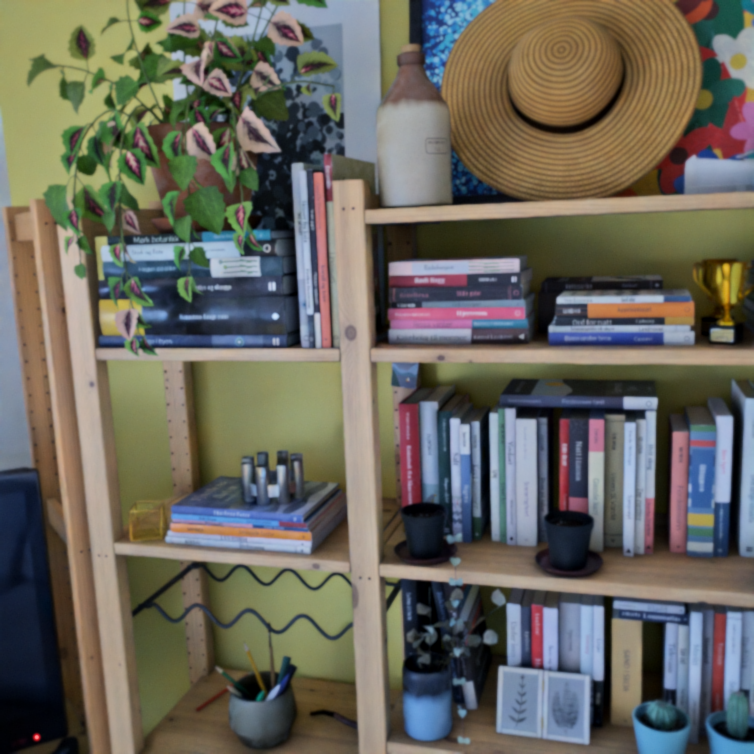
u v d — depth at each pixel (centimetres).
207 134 112.4
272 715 139.3
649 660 145.3
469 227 140.7
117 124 117.8
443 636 134.6
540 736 125.8
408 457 131.4
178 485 160.3
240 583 166.3
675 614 123.4
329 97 109.3
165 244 124.1
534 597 129.8
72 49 128.3
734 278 104.9
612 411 123.7
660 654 144.5
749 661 121.7
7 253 153.0
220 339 123.7
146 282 125.8
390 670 160.1
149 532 138.3
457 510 128.5
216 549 130.2
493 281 114.5
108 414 133.0
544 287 124.8
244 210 109.8
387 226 139.5
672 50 119.2
